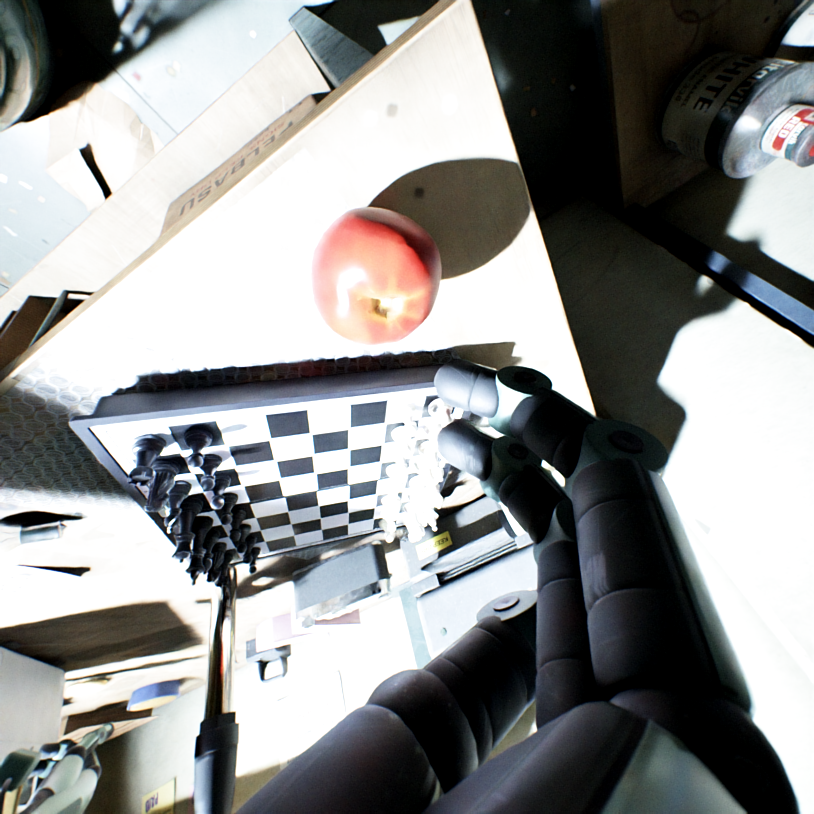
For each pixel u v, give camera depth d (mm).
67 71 656
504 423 83
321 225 189
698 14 668
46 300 769
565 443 70
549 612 61
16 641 439
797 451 535
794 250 747
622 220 954
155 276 185
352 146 168
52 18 610
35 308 747
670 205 941
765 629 521
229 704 333
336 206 185
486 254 229
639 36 668
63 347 198
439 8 148
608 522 53
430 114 167
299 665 820
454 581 460
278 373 252
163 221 656
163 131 748
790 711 477
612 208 965
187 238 177
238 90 617
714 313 683
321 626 624
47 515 292
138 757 901
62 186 761
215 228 177
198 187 666
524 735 587
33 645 460
